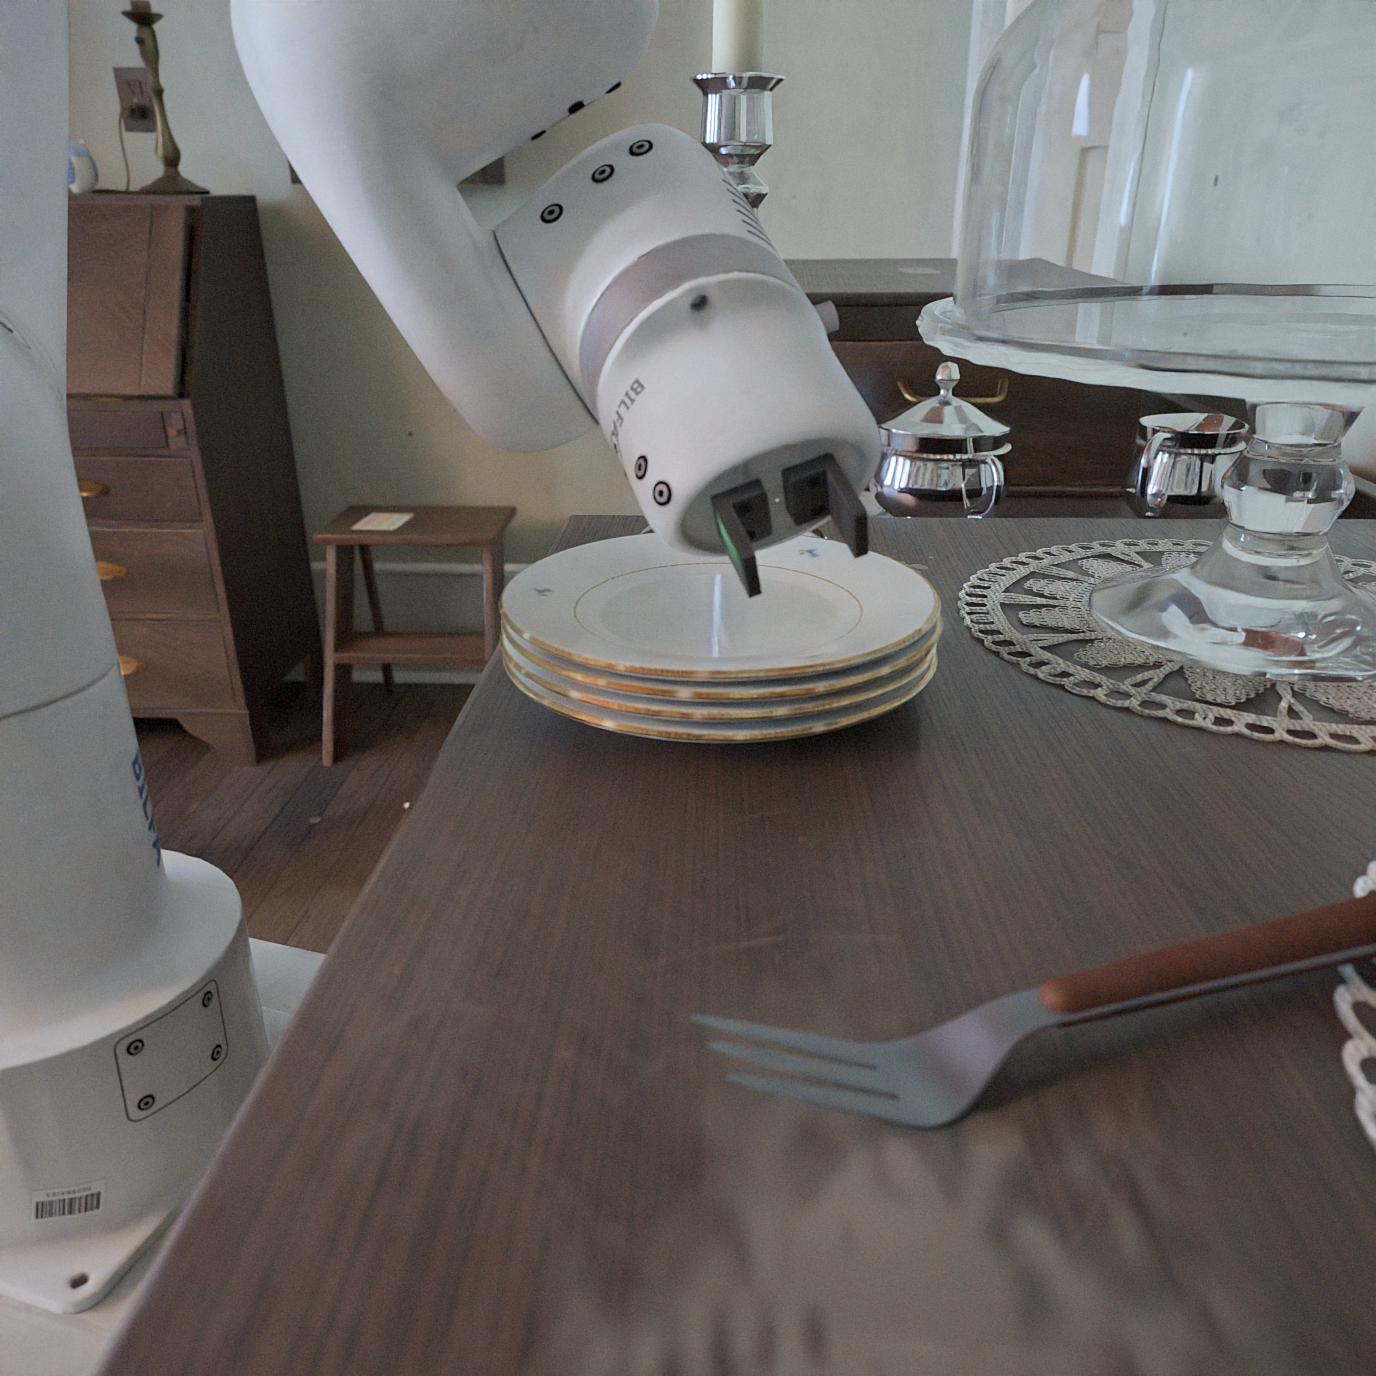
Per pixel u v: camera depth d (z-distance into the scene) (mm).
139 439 2104
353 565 2447
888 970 272
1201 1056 246
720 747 382
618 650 377
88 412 2089
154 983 369
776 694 351
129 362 2058
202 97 2315
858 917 292
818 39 2221
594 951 280
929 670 401
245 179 2371
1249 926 261
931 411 749
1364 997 263
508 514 2434
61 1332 341
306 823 2151
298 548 2577
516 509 2498
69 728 337
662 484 326
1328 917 264
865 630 395
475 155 353
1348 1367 182
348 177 337
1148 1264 199
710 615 422
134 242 2084
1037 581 537
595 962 276
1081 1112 231
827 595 441
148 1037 358
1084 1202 211
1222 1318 190
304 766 2364
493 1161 220
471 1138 225
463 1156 221
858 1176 215
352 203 342
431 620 2720
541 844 326
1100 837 328
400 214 343
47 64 387
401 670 2776
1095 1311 190
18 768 328
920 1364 181
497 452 2571
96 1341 338
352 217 345
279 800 2233
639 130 381
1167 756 375
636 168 368
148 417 2087
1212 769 366
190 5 2252
